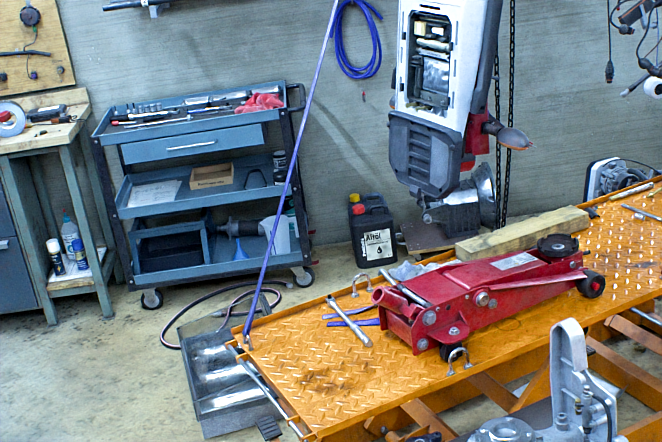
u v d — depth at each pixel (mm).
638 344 3210
